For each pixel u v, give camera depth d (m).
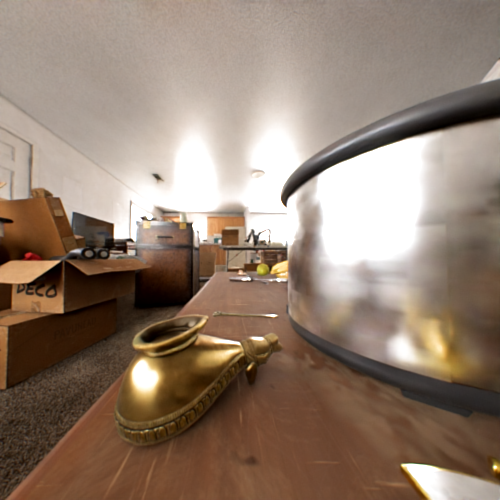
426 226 0.113
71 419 0.504
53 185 2.567
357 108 2.160
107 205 3.734
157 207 6.401
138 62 1.644
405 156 0.120
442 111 0.103
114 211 3.968
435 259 0.110
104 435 0.100
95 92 1.942
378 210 0.129
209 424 0.106
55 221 1.051
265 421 0.108
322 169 0.164
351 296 0.142
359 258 0.138
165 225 1.643
